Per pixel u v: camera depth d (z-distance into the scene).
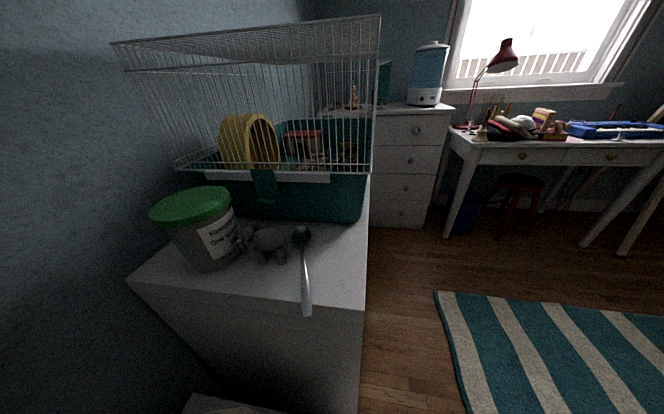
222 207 0.291
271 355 0.397
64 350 0.278
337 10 1.279
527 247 1.392
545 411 0.717
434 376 0.820
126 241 0.344
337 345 0.324
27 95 0.237
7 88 0.224
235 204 0.421
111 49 0.310
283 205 0.402
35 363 0.254
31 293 0.248
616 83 1.227
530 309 1.020
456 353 0.875
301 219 0.420
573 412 0.712
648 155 1.023
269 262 0.333
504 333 0.937
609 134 1.030
